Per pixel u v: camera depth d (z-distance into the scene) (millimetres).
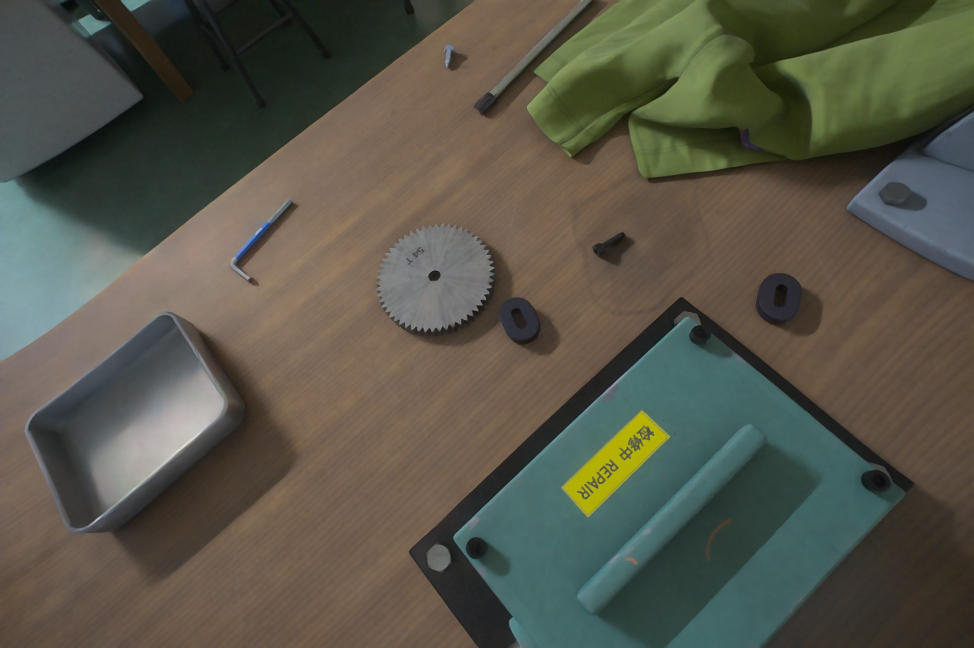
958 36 296
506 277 349
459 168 390
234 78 1724
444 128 407
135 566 316
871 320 298
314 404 337
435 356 335
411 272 353
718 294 320
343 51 1680
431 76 430
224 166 1575
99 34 1932
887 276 306
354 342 349
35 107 1558
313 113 1595
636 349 305
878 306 300
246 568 305
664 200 350
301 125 1584
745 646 191
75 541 329
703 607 198
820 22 354
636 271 334
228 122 1646
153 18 1927
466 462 307
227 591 301
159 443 342
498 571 215
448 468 307
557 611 206
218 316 375
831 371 292
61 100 1576
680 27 337
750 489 211
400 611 282
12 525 340
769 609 194
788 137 341
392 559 293
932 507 260
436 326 335
